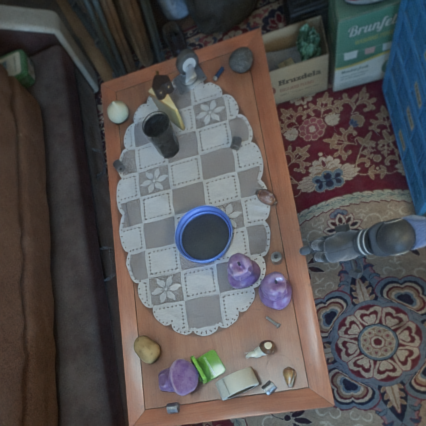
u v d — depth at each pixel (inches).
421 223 32.86
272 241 47.66
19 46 70.71
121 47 71.02
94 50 85.65
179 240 50.44
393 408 58.64
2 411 45.27
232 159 51.11
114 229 53.89
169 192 52.59
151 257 51.48
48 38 70.28
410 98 56.00
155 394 48.03
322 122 69.90
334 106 69.85
